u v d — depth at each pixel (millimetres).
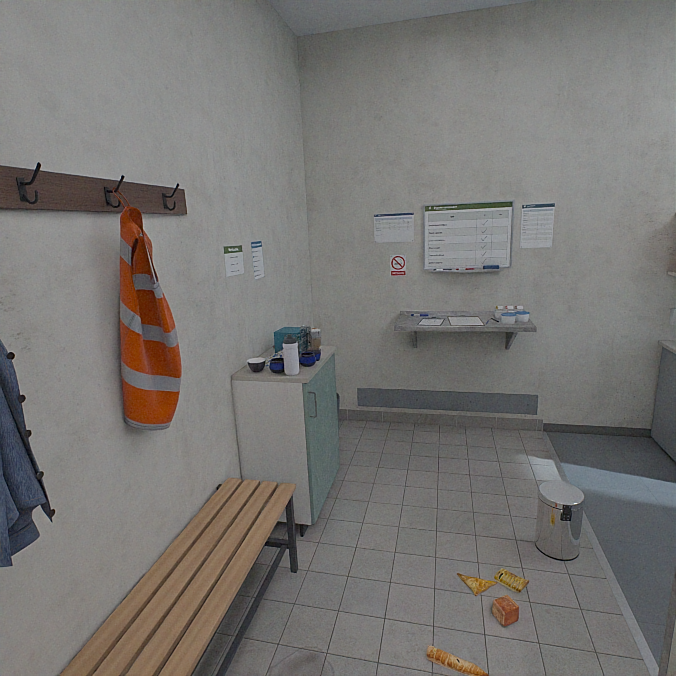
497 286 3287
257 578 2125
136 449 1578
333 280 3562
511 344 3215
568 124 2941
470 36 2949
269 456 2323
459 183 3179
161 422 1529
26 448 1020
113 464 1468
